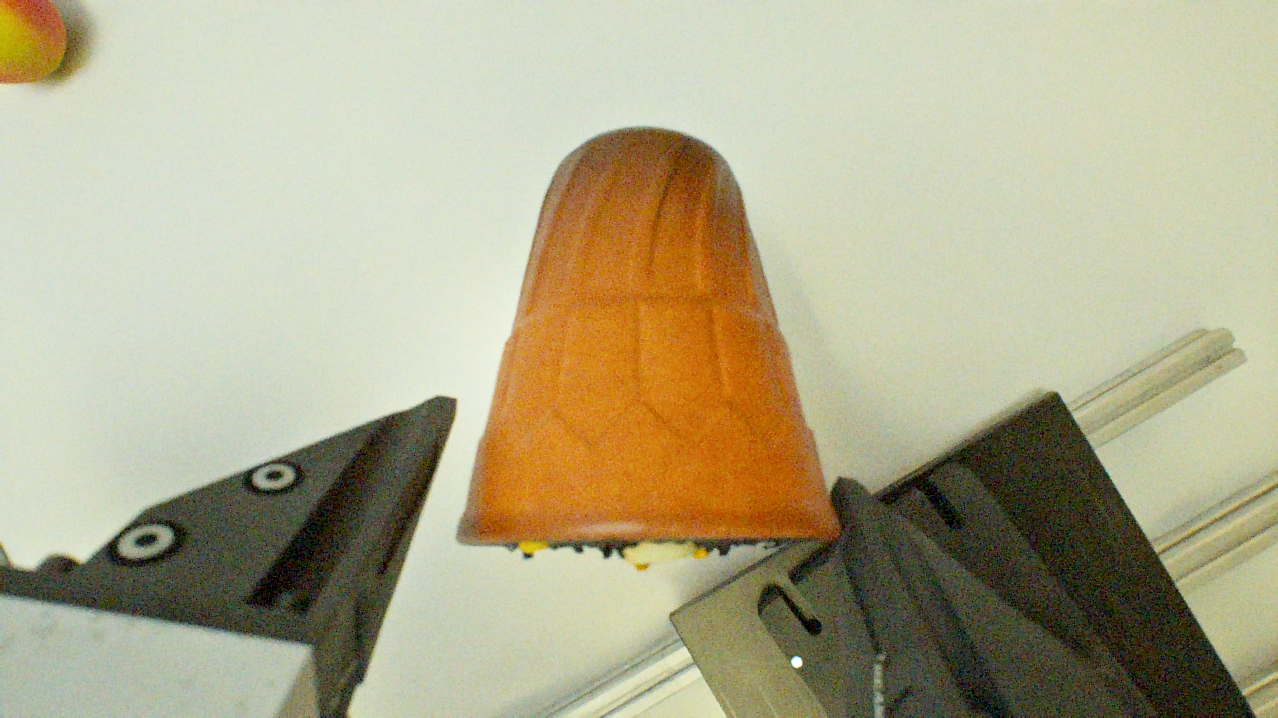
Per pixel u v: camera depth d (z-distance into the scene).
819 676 0.305
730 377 0.114
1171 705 0.310
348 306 0.351
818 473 0.120
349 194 0.353
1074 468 0.313
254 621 0.075
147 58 0.357
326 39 0.355
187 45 0.357
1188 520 0.337
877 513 0.129
